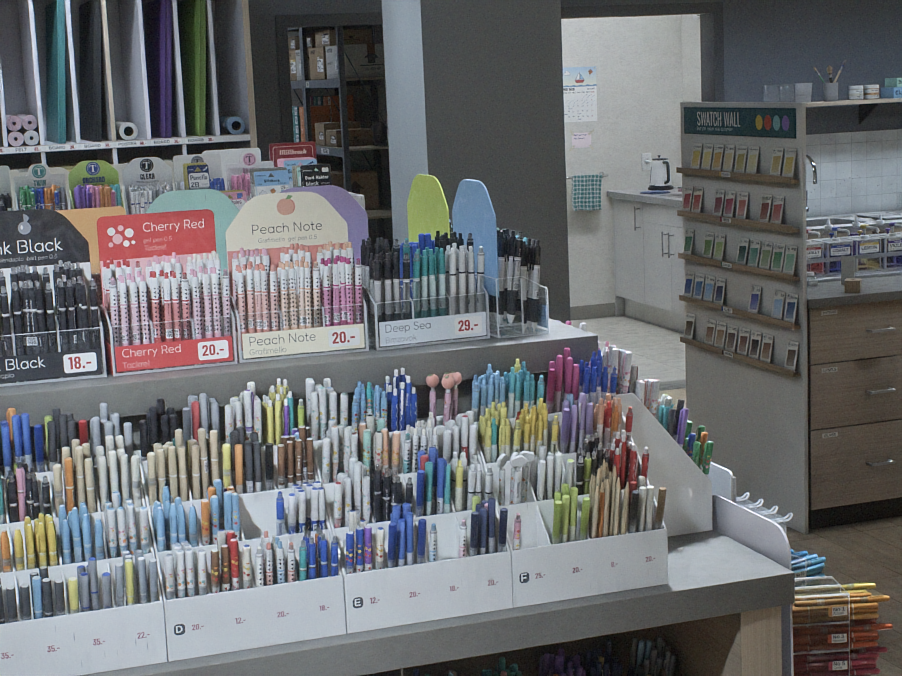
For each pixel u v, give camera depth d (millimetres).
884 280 6284
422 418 2427
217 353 2377
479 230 2553
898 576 5497
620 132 11347
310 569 2184
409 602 2234
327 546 2239
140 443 2241
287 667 2152
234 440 2244
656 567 2354
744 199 6209
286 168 4369
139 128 7264
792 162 5840
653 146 11446
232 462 2264
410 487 2258
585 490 2364
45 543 2112
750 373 6308
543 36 4856
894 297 5990
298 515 2225
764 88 8759
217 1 7633
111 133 7013
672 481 2588
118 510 2131
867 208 9040
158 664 2124
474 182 2553
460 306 2504
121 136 7034
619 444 2378
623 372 2545
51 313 2292
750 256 6193
